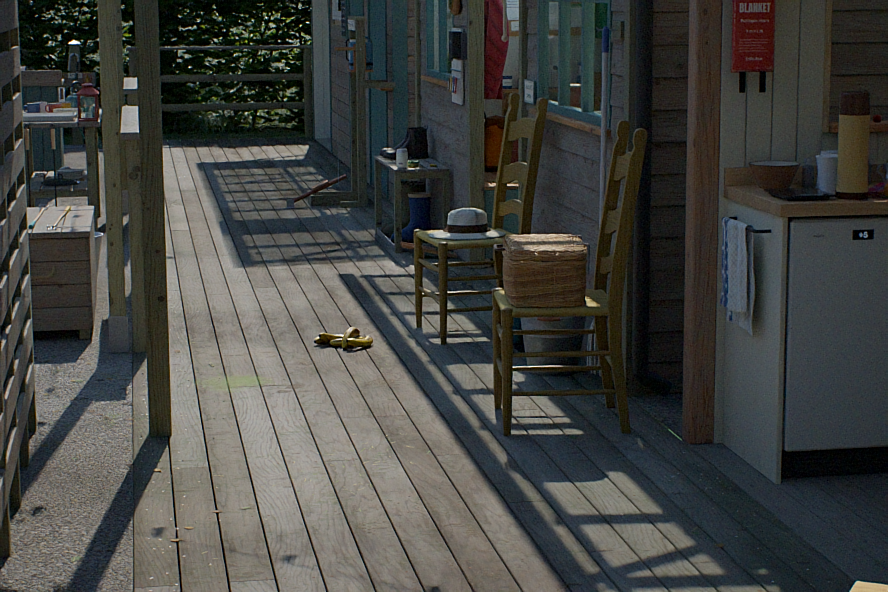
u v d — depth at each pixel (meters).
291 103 19.005
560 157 8.027
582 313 6.338
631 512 5.463
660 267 6.943
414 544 5.162
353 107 13.307
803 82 6.098
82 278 8.137
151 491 5.724
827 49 6.088
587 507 5.516
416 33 11.796
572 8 11.926
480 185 10.091
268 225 12.073
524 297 6.341
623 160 6.568
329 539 5.216
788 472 5.817
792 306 5.662
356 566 4.972
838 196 5.704
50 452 6.215
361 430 6.489
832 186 5.816
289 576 4.890
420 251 8.361
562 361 7.349
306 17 19.737
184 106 18.827
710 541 5.173
